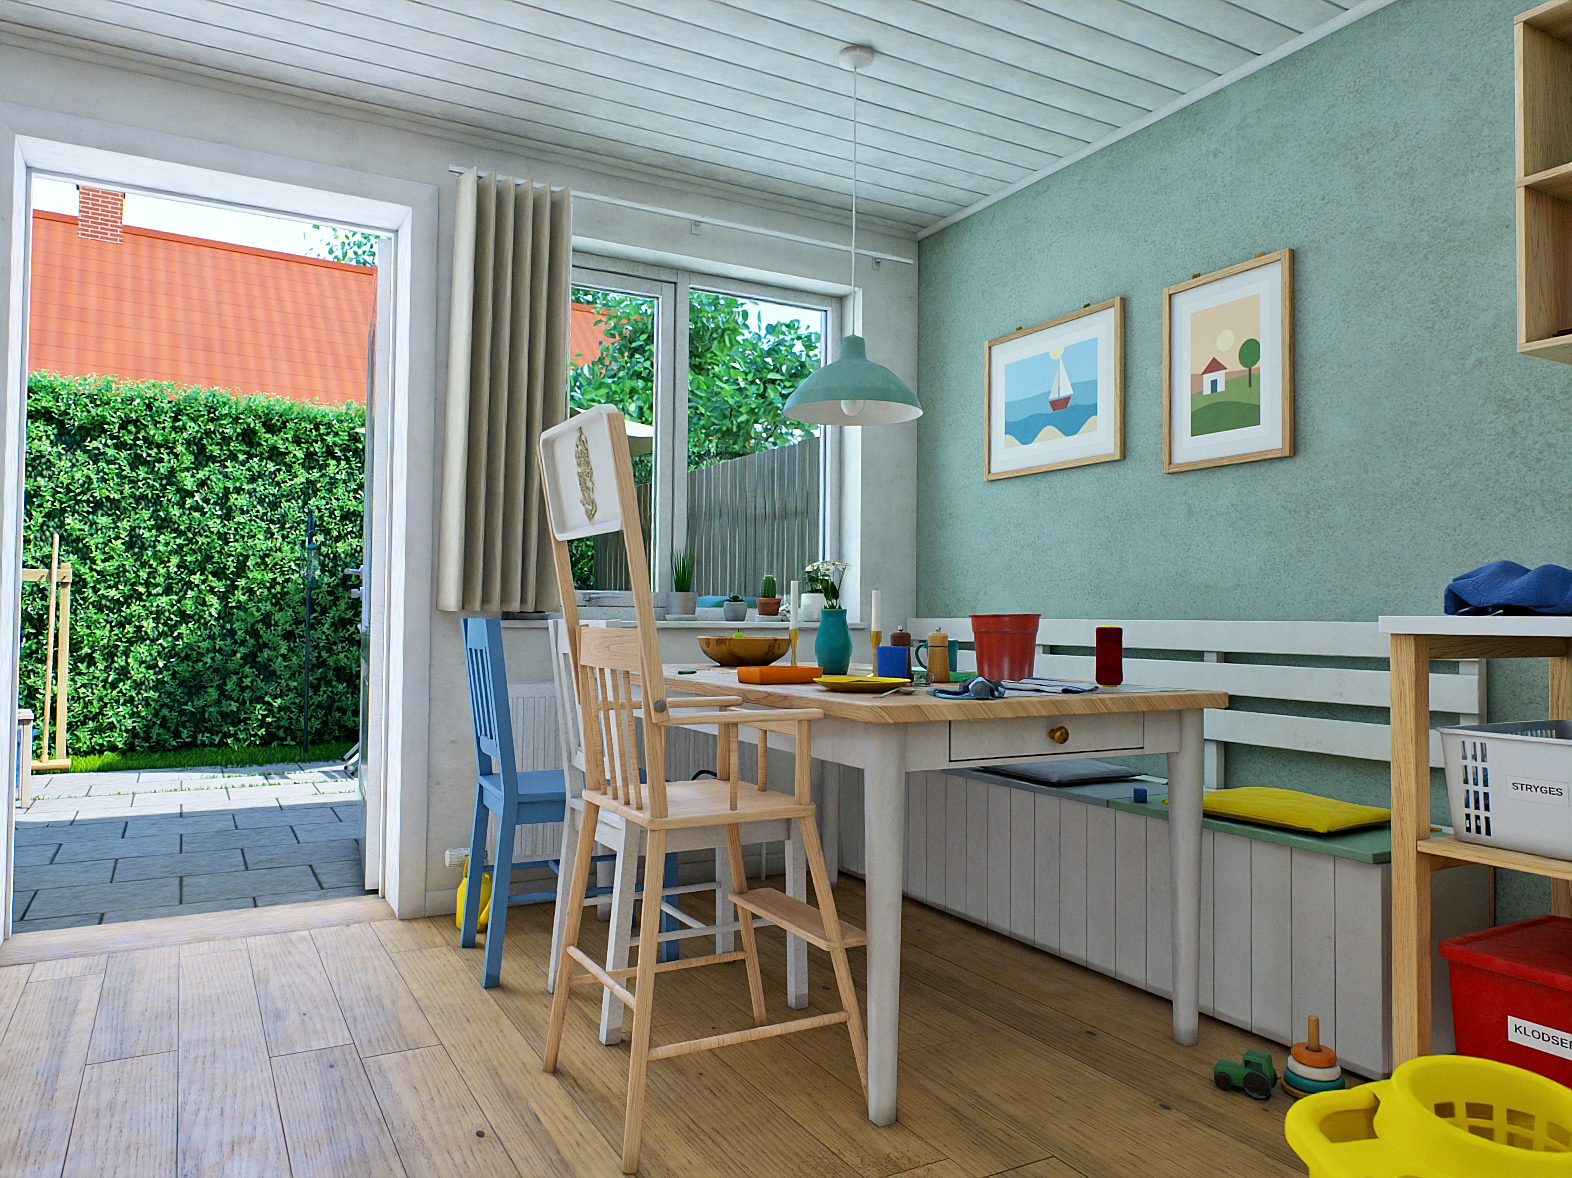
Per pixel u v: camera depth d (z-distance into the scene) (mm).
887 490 4044
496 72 2927
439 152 3276
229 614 6918
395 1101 1987
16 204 2802
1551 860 1701
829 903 1964
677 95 3043
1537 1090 991
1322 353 2650
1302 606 2682
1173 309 3039
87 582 6521
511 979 2658
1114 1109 1982
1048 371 3474
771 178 3612
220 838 4285
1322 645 2567
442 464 3263
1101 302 3296
